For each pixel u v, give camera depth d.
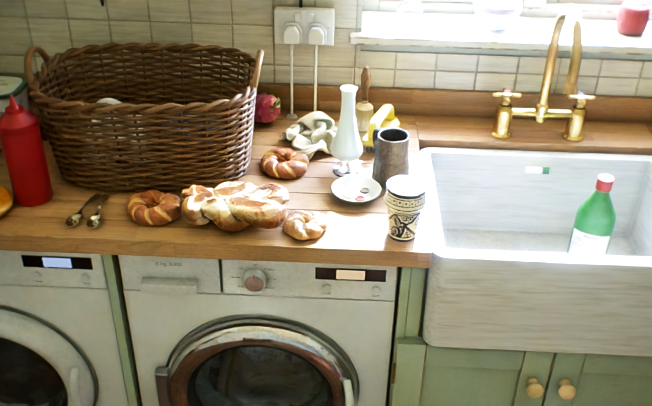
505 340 1.632
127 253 1.522
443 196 1.938
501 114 1.867
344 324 1.693
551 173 1.890
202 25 1.899
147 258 1.606
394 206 1.466
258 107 1.878
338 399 1.760
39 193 1.585
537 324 1.602
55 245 1.519
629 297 1.551
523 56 1.913
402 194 1.525
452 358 1.688
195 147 1.585
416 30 1.913
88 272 1.636
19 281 1.657
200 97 1.840
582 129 1.885
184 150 1.579
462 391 1.755
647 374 1.691
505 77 1.943
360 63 1.938
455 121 1.971
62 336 1.760
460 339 1.635
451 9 2.023
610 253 1.909
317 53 1.928
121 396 1.850
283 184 1.692
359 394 1.813
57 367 1.738
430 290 1.580
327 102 1.988
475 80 1.951
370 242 1.514
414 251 1.493
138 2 1.874
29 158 1.536
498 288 1.552
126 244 1.510
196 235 1.521
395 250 1.494
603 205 1.710
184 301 1.675
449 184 1.919
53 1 1.881
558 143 1.882
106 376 1.814
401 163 1.658
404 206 1.459
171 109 1.515
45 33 1.928
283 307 1.673
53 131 1.583
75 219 1.557
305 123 1.866
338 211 1.605
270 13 1.875
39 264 1.628
